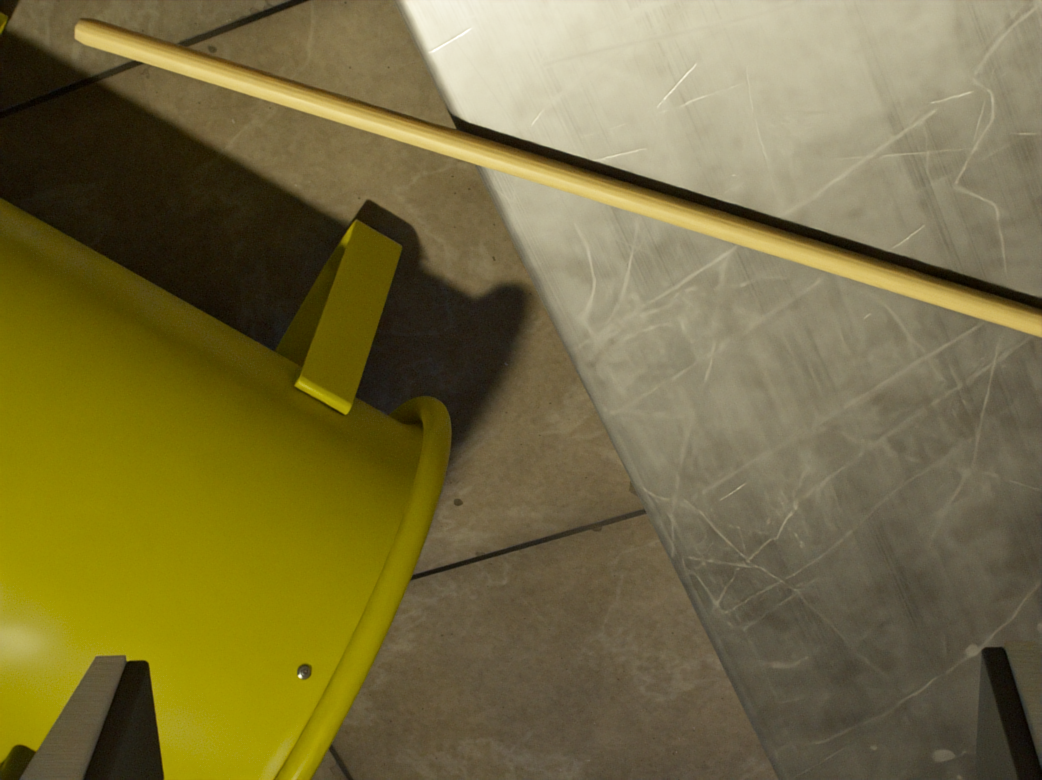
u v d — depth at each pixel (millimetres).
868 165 303
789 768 366
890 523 336
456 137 304
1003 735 173
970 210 305
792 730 361
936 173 303
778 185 306
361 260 1251
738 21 294
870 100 298
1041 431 324
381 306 1229
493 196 313
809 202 307
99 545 1036
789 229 310
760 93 299
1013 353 317
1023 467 328
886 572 341
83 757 173
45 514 1030
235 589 1053
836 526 338
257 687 1051
